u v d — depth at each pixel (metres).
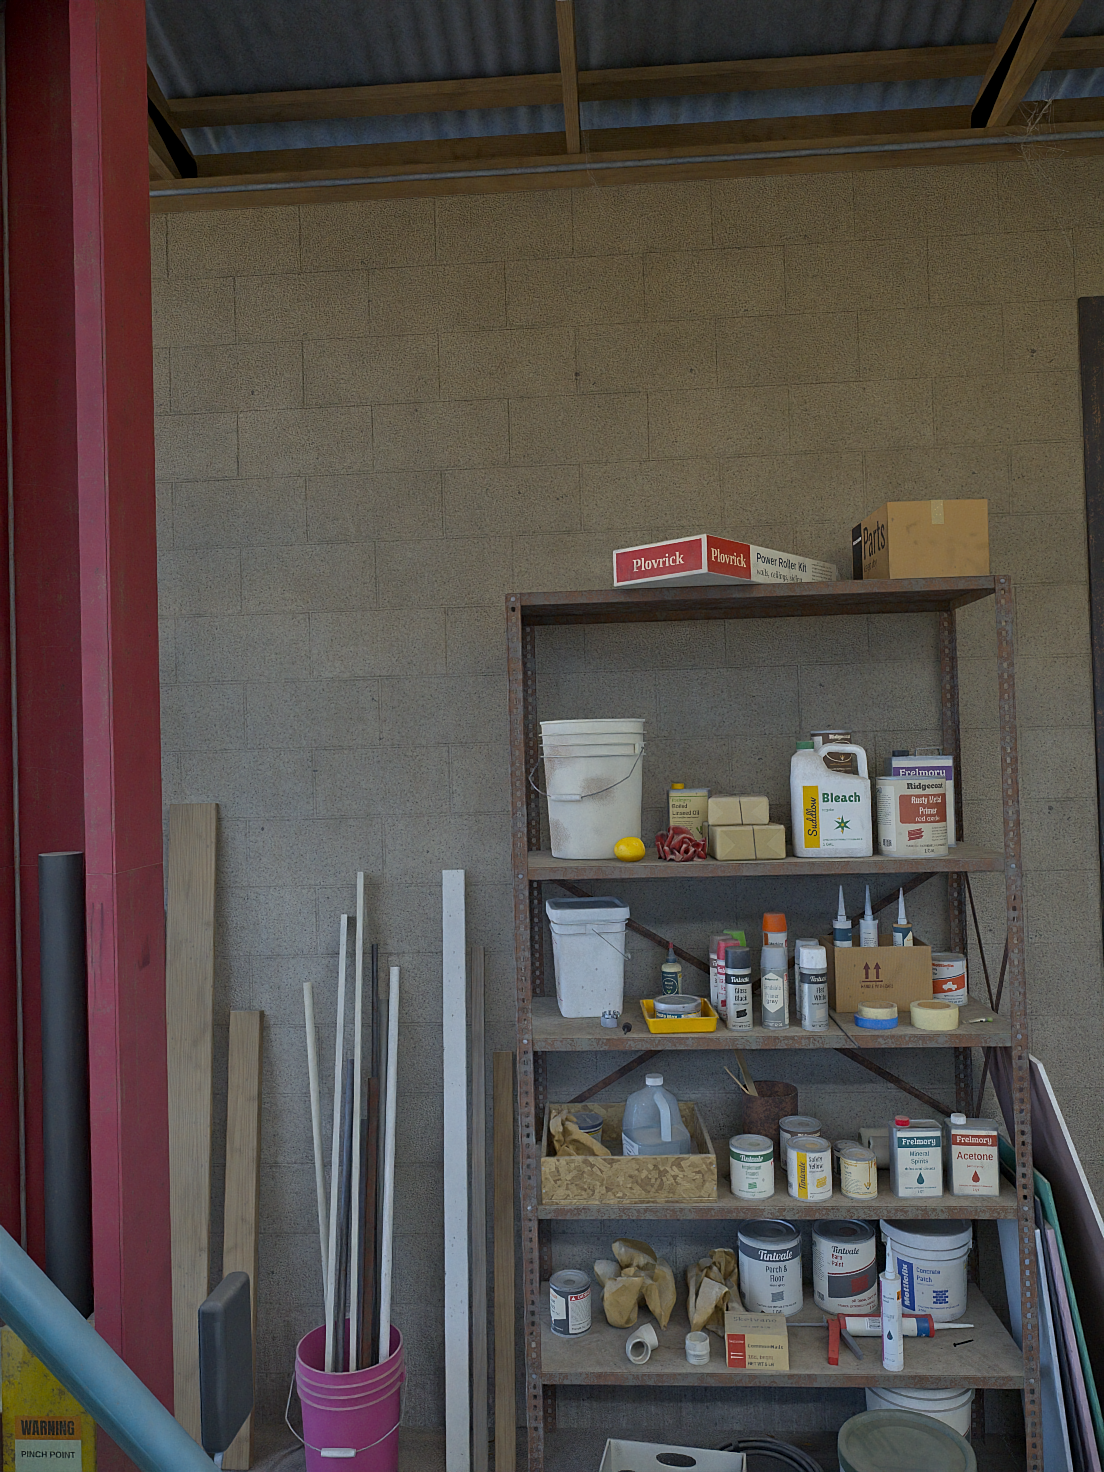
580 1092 3.142
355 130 3.407
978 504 2.694
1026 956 3.065
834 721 3.112
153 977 2.047
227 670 3.232
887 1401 2.758
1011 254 3.104
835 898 3.103
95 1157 1.901
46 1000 1.973
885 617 3.109
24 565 2.130
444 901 3.148
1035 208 3.103
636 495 3.162
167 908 3.178
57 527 2.127
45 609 2.126
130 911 1.959
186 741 3.236
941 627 3.073
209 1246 3.060
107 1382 1.203
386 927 3.186
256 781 3.220
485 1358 2.951
